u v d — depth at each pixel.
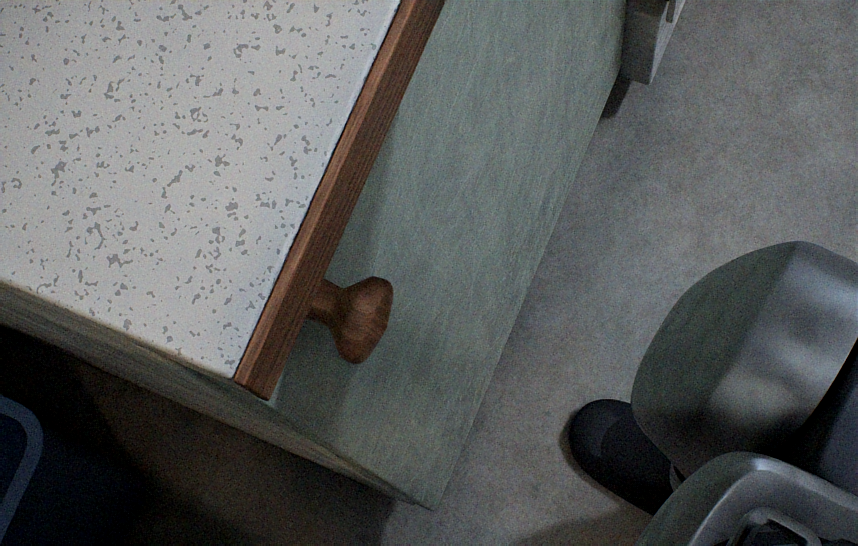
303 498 1.271
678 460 0.777
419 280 0.705
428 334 0.792
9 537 0.990
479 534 1.249
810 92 1.302
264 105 0.391
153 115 0.394
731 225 1.284
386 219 0.585
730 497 0.488
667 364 0.635
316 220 0.383
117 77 0.397
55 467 1.025
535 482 1.254
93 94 0.397
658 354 0.662
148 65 0.397
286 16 0.396
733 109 1.306
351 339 0.490
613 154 1.308
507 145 0.805
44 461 0.999
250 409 0.569
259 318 0.381
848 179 1.282
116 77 0.397
